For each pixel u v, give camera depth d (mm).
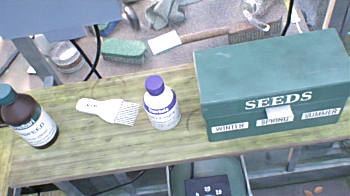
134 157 616
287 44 543
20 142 668
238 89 510
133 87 702
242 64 534
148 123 650
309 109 547
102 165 616
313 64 515
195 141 616
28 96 587
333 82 494
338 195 1420
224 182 860
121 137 642
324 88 502
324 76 501
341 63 509
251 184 1440
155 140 628
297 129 600
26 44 696
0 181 776
